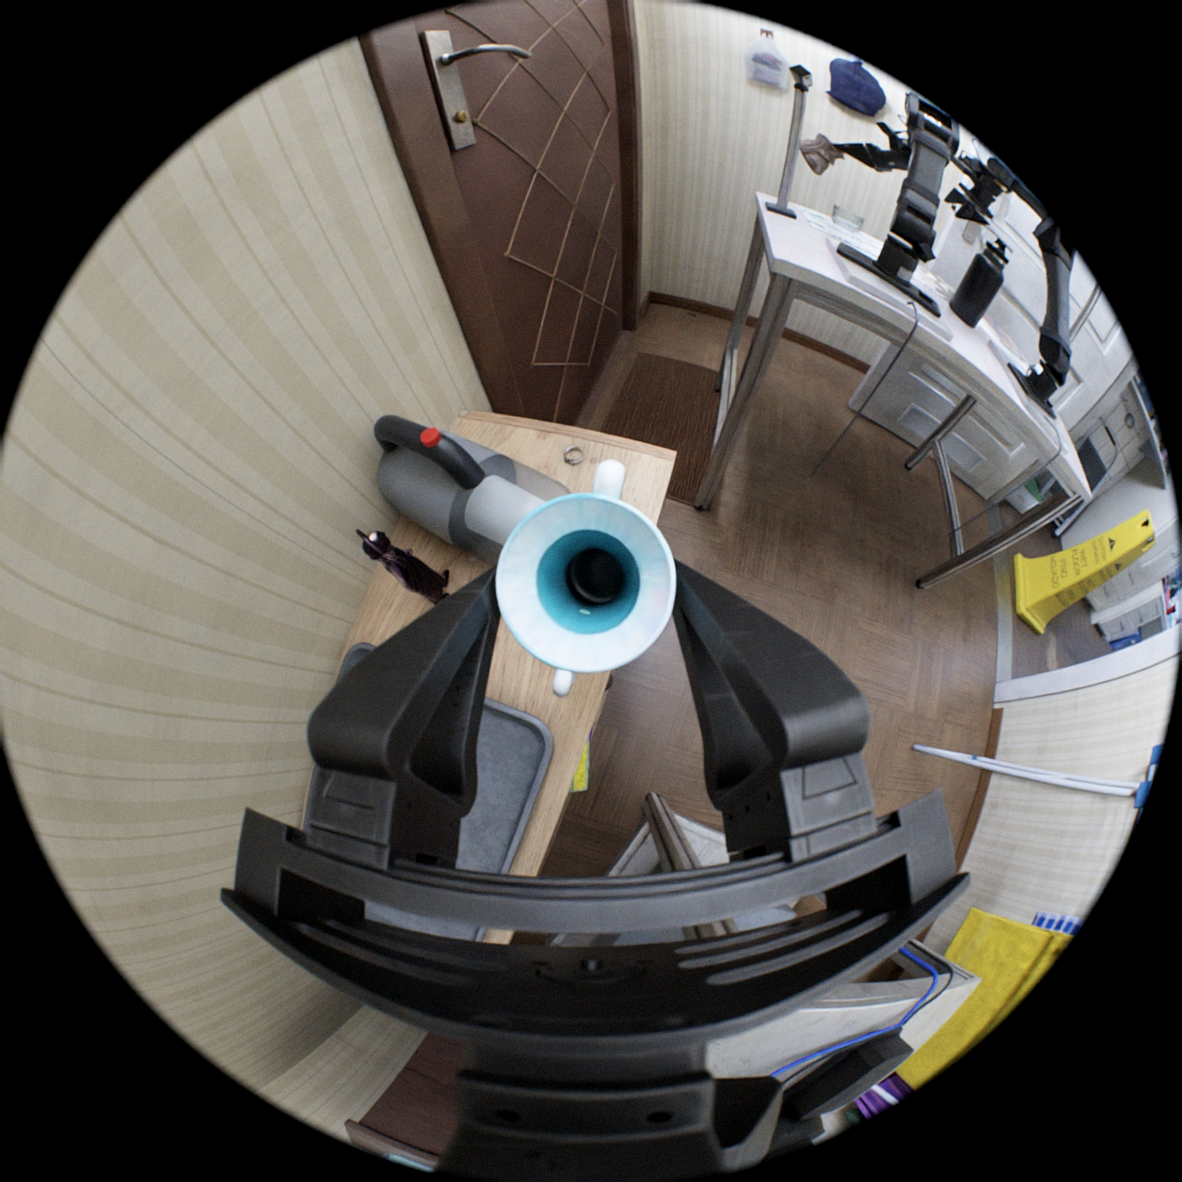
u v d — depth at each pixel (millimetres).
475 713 98
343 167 103
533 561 117
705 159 571
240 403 169
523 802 319
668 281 1186
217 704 208
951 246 268
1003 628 796
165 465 123
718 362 1178
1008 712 638
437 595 364
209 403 142
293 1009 176
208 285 85
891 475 1007
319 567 318
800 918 57
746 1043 96
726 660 77
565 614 135
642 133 470
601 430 1098
